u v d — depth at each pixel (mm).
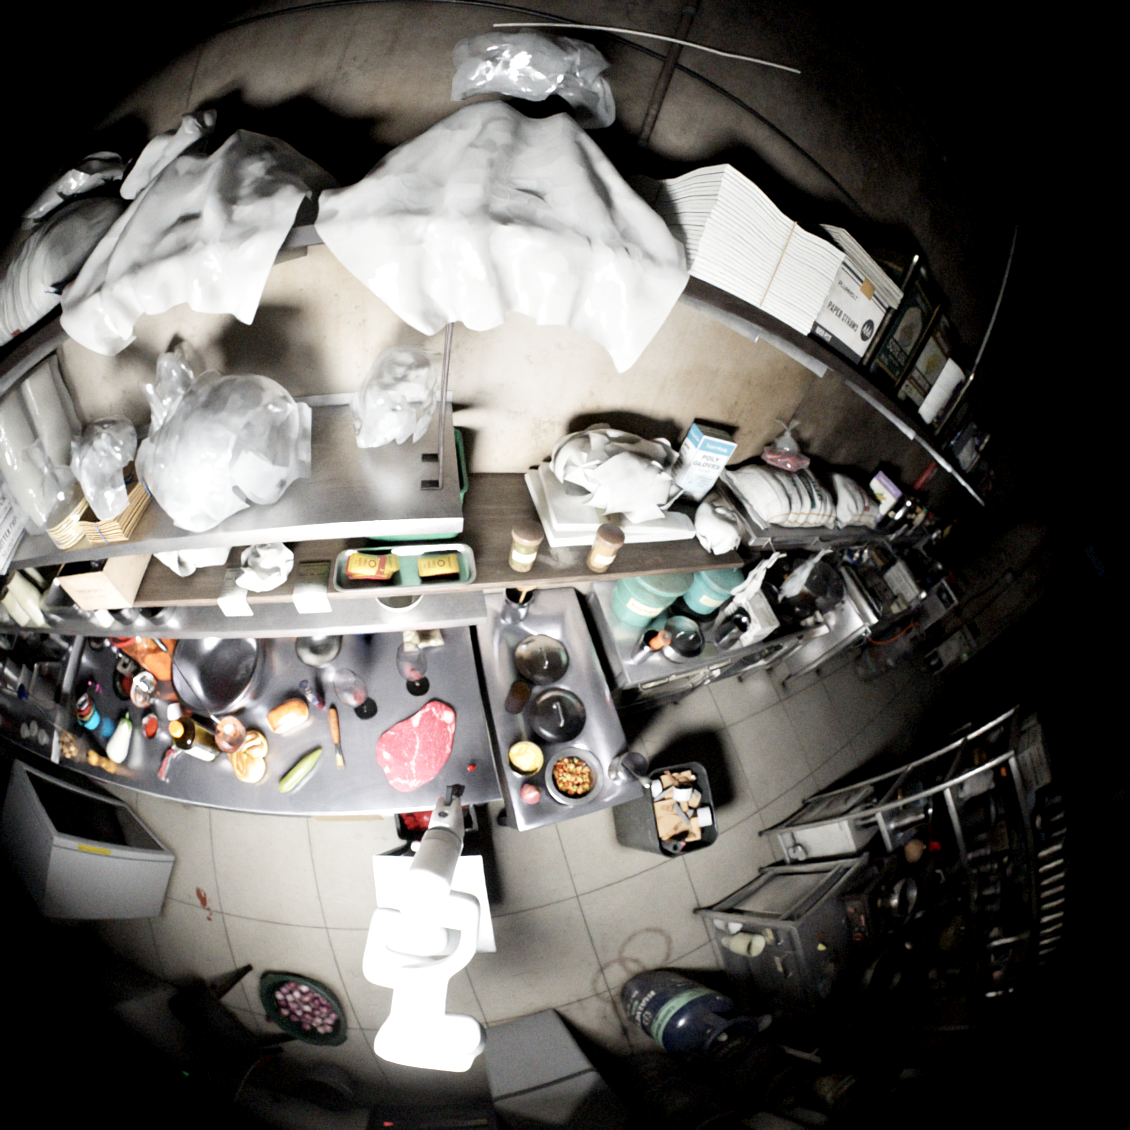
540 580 711
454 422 759
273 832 1033
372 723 857
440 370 653
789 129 264
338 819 1037
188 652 691
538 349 673
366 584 607
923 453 1383
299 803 648
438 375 660
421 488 516
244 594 516
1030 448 1452
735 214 255
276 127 151
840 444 1146
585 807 891
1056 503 1204
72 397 243
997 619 2044
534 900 1174
